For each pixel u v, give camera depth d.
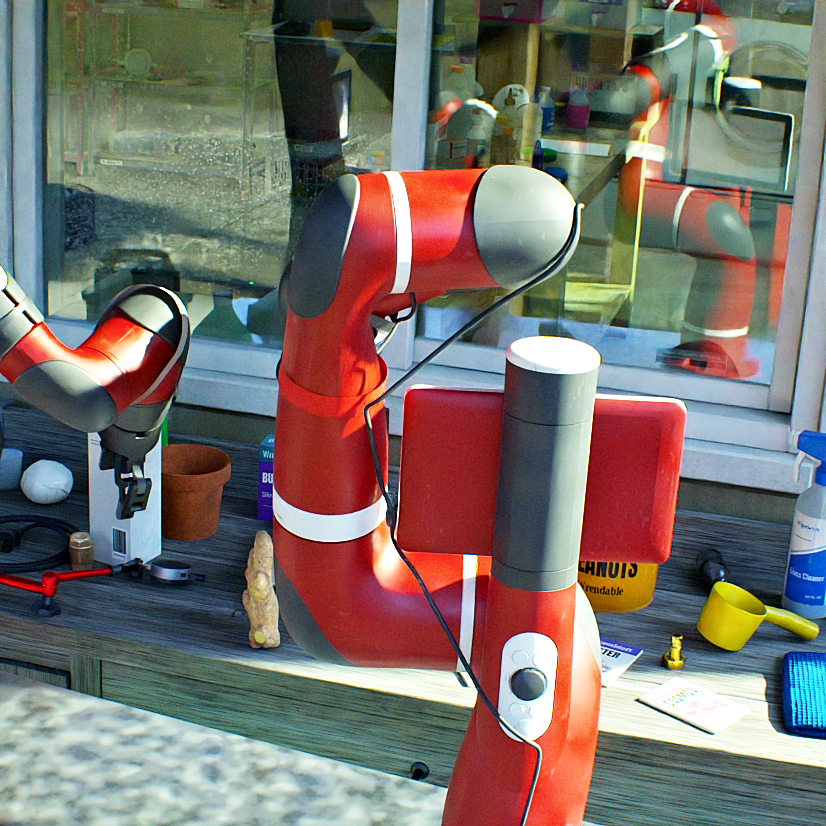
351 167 4.864
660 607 2.251
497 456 1.495
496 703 1.520
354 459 1.468
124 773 1.861
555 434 1.430
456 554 1.534
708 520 2.382
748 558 2.382
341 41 8.021
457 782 1.573
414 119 2.404
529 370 1.416
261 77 8.951
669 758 1.916
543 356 1.419
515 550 1.473
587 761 1.567
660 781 1.941
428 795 1.856
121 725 1.963
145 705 2.113
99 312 3.031
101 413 1.729
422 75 2.382
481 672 1.544
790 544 2.233
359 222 1.352
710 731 1.929
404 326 2.509
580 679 1.556
